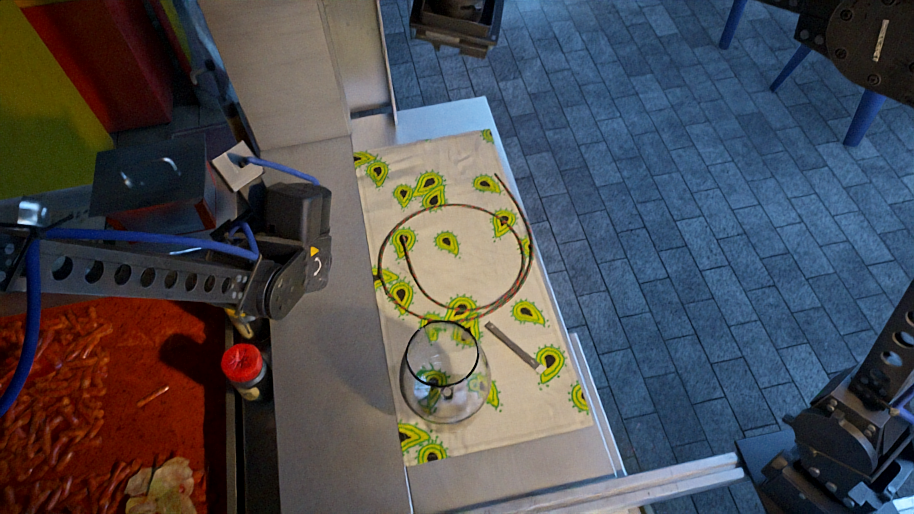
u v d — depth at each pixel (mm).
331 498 773
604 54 2595
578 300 1969
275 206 689
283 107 1029
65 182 1890
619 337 1895
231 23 893
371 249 972
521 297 917
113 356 1029
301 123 1064
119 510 896
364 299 925
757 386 1798
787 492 684
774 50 2573
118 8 2103
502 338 875
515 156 2305
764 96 2431
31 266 371
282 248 692
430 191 1031
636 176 2235
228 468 865
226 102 1105
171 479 894
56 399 991
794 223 2102
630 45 2620
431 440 807
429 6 757
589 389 855
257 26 905
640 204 2166
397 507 765
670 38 2636
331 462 797
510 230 983
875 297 1941
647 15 2723
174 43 2250
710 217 2127
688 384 1808
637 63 2558
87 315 1067
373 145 1093
